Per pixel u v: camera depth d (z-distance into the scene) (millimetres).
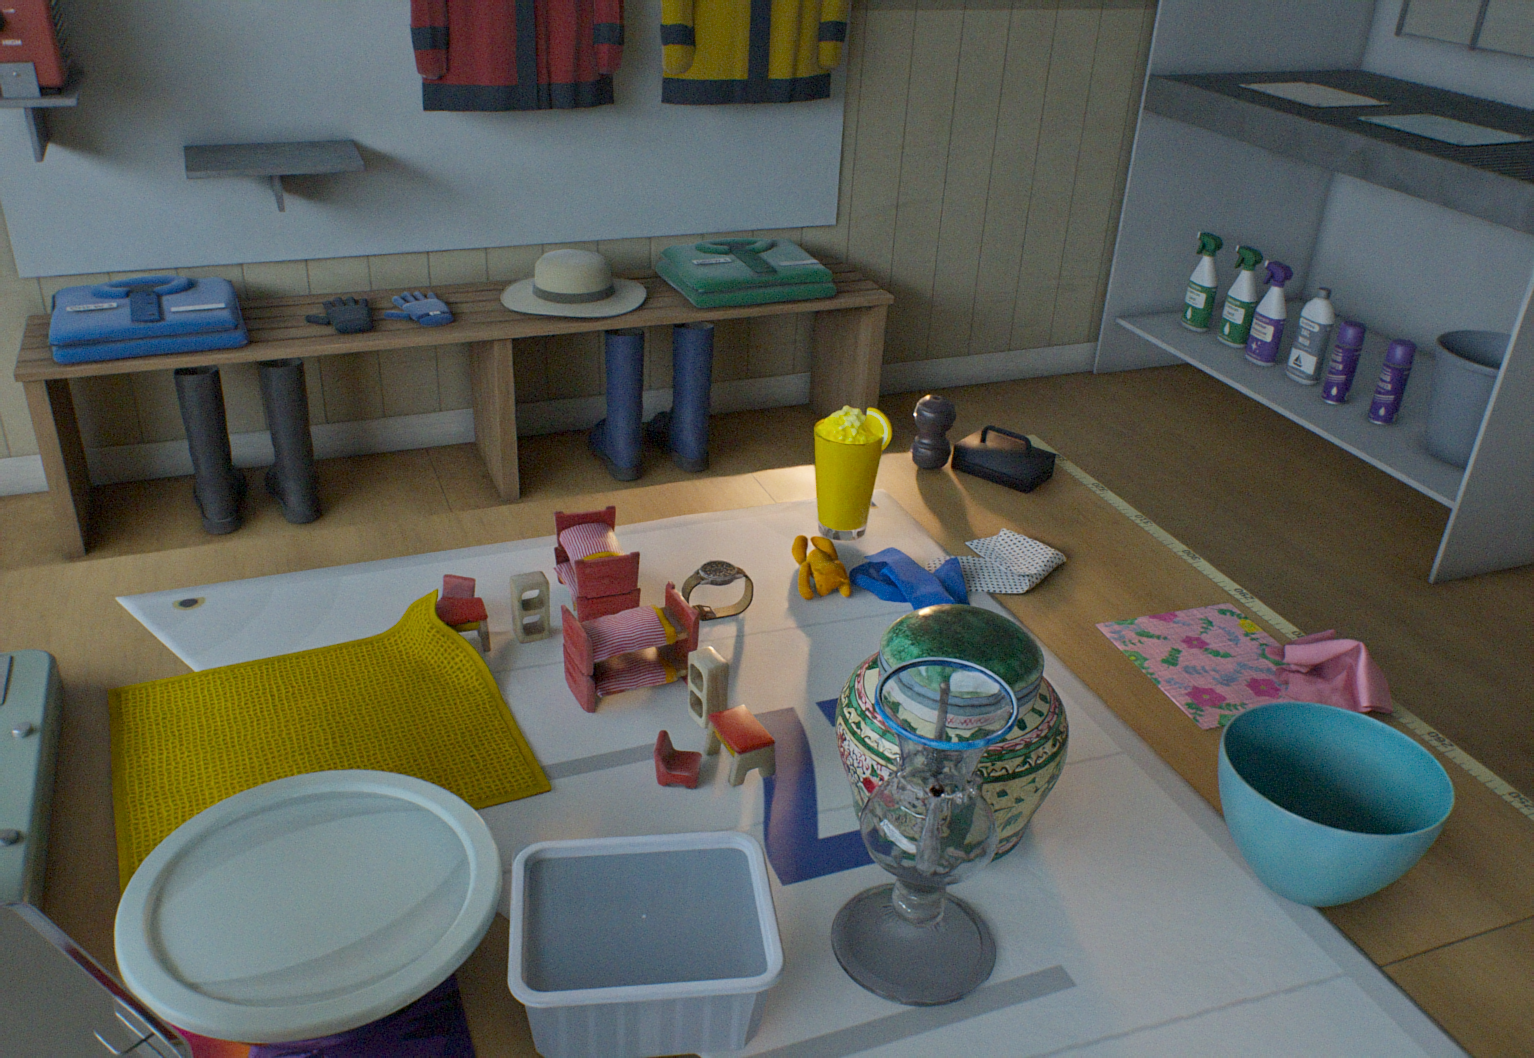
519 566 1563
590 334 3308
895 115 3334
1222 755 1107
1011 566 1593
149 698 1303
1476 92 3428
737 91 3014
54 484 2653
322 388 3122
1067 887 1127
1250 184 3809
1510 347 2625
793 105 3213
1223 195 3792
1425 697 2499
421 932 936
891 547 1631
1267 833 1063
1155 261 3813
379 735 1266
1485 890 1147
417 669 1365
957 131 3419
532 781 1216
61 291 2741
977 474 1833
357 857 999
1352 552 3001
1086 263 3766
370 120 2874
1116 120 3580
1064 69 3449
